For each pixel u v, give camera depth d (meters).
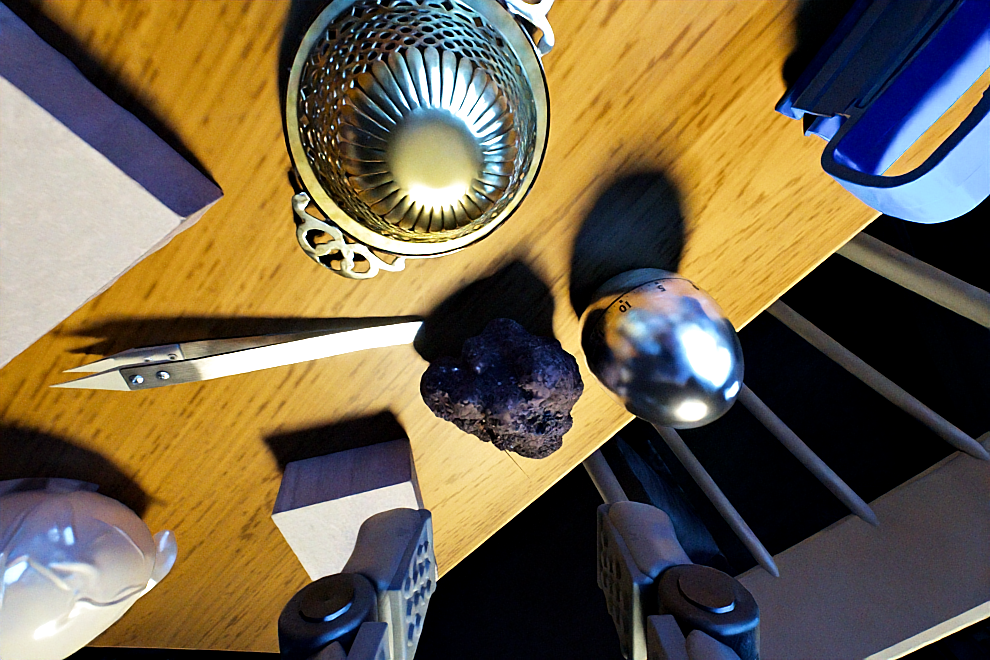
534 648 0.716
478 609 0.814
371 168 0.115
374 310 0.180
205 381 0.180
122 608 0.183
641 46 0.148
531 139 0.147
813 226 0.211
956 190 0.125
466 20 0.133
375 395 0.206
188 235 0.148
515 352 0.174
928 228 1.073
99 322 0.157
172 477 0.204
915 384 1.776
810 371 1.558
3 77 0.097
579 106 0.154
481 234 0.164
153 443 0.191
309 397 0.197
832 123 0.170
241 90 0.129
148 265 0.150
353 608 0.060
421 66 0.107
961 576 0.288
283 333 0.174
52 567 0.161
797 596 0.330
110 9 0.115
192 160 0.136
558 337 0.212
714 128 0.171
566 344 0.216
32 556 0.159
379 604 0.065
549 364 0.167
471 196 0.124
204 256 0.153
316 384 0.194
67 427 0.178
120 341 0.163
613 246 0.190
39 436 0.177
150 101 0.126
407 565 0.070
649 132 0.166
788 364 1.503
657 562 0.067
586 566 0.745
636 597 0.065
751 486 1.950
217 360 0.162
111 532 0.179
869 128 0.143
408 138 0.111
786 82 0.167
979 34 0.132
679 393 0.149
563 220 0.178
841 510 2.343
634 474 0.814
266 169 0.142
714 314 0.157
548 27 0.132
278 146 0.139
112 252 0.120
